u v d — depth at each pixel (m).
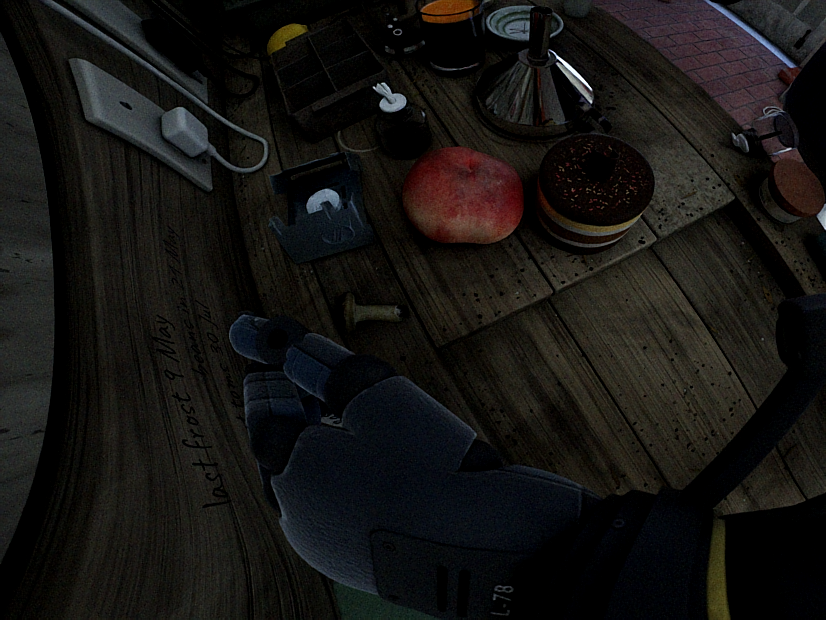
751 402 0.299
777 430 0.061
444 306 0.298
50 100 0.176
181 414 0.142
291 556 0.148
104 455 0.111
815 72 0.317
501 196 0.254
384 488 0.068
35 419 0.110
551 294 0.312
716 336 0.321
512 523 0.065
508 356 0.314
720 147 0.357
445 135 0.355
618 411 0.299
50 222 0.142
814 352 0.059
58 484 0.108
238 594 0.123
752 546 0.051
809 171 0.300
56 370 0.121
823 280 0.308
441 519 0.065
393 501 0.066
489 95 0.332
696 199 0.334
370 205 0.328
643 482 0.277
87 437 0.113
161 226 0.195
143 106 0.211
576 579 0.050
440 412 0.089
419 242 0.316
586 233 0.265
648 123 0.364
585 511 0.070
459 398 0.274
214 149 0.270
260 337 0.096
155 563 0.109
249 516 0.142
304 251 0.293
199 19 0.410
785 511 0.055
